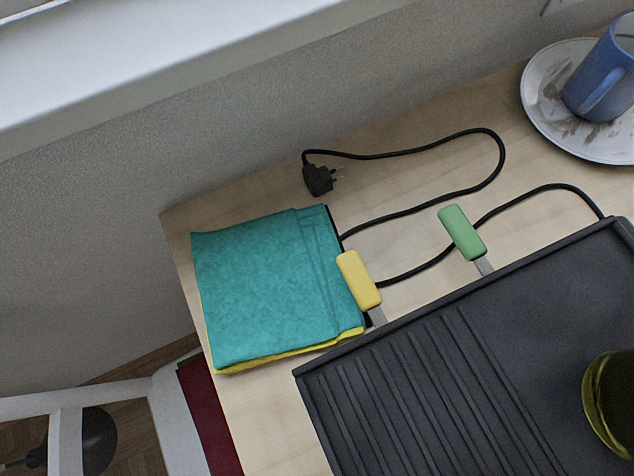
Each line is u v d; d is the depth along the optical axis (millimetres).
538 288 302
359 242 425
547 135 441
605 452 260
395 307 397
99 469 1002
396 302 399
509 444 265
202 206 451
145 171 399
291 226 417
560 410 271
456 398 277
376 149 467
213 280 392
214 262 402
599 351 283
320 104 427
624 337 286
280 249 407
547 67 487
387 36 378
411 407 276
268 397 372
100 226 450
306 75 377
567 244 310
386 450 267
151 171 403
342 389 283
